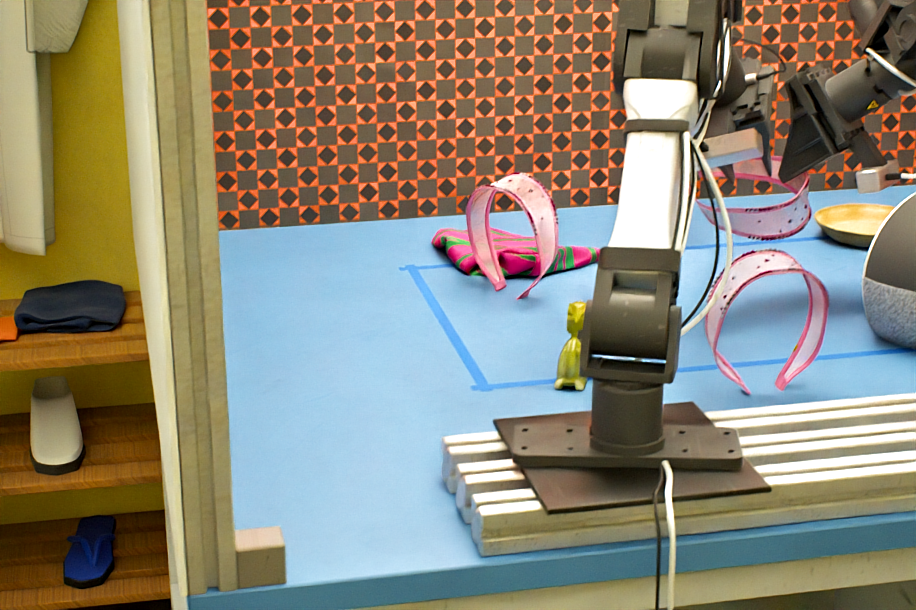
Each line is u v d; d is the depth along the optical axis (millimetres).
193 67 1243
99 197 2779
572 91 2384
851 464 1513
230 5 2247
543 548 1446
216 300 1303
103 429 2794
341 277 2147
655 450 1498
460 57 2334
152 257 1431
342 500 1543
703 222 2364
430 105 2347
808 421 1607
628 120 1559
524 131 2388
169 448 1364
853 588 2169
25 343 2603
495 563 1429
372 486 1570
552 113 2388
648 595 1481
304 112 2313
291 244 2281
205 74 1247
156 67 1238
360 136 2340
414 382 1811
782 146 2477
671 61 1574
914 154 2526
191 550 1366
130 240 2812
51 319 2630
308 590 1399
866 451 1557
